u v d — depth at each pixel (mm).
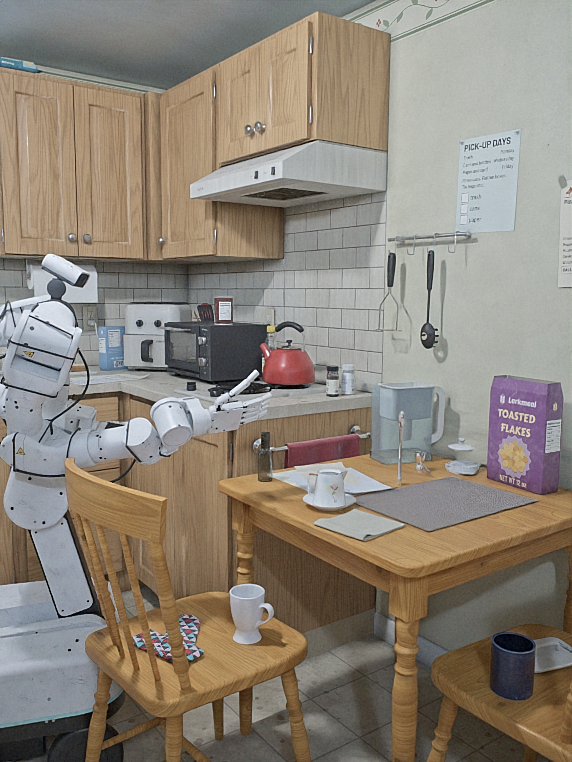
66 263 1729
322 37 2137
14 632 1767
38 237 2811
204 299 3450
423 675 2284
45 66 3058
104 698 1639
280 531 1751
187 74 3154
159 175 3046
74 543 1830
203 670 1479
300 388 2499
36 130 2755
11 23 2569
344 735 1970
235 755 1882
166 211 3001
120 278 3366
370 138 2294
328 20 2143
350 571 1534
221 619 1710
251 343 2749
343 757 1877
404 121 2275
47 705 1650
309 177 2166
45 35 2687
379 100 2299
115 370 3144
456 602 2234
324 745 1926
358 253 2498
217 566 2245
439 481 1902
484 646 1589
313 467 2053
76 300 3027
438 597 2297
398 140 2303
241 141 2480
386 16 2308
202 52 2864
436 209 2189
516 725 1304
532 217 1911
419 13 2190
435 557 1360
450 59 2104
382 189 2349
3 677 1612
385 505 1684
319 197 2535
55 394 1760
